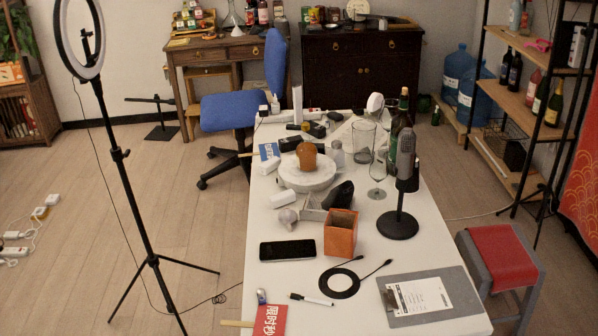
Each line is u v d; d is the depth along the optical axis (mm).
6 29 2806
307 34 2863
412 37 2917
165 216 2497
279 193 1338
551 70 1805
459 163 2824
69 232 2392
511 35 2280
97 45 1212
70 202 2651
